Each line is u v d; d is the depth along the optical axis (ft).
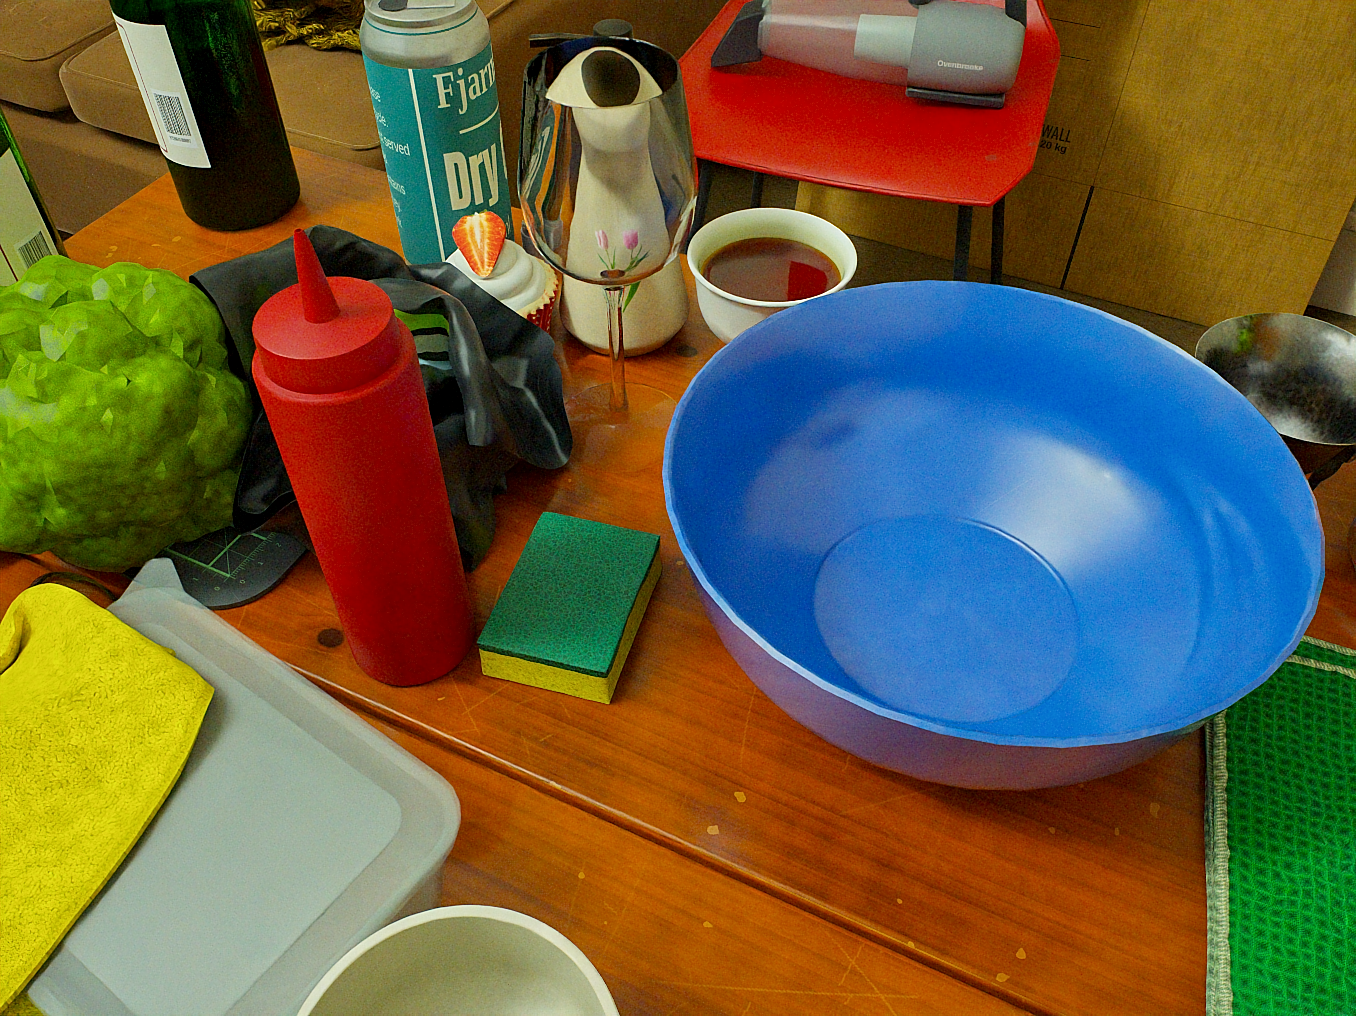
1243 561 1.524
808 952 1.351
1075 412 1.770
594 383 2.064
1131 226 6.003
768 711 1.582
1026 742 1.187
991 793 1.495
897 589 1.711
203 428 1.604
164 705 1.311
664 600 1.718
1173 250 5.974
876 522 1.801
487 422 1.714
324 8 5.386
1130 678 1.538
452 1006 1.271
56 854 1.215
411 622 1.512
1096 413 1.750
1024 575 1.730
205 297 1.630
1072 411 1.772
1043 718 1.529
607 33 1.750
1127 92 5.688
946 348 1.796
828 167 4.443
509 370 2.004
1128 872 1.419
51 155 5.673
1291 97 5.398
